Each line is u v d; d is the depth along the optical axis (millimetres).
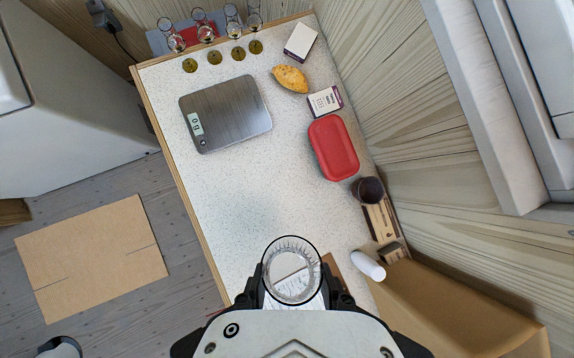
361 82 462
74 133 761
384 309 487
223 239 486
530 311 298
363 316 97
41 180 1040
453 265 408
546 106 227
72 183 1288
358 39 419
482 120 240
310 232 508
